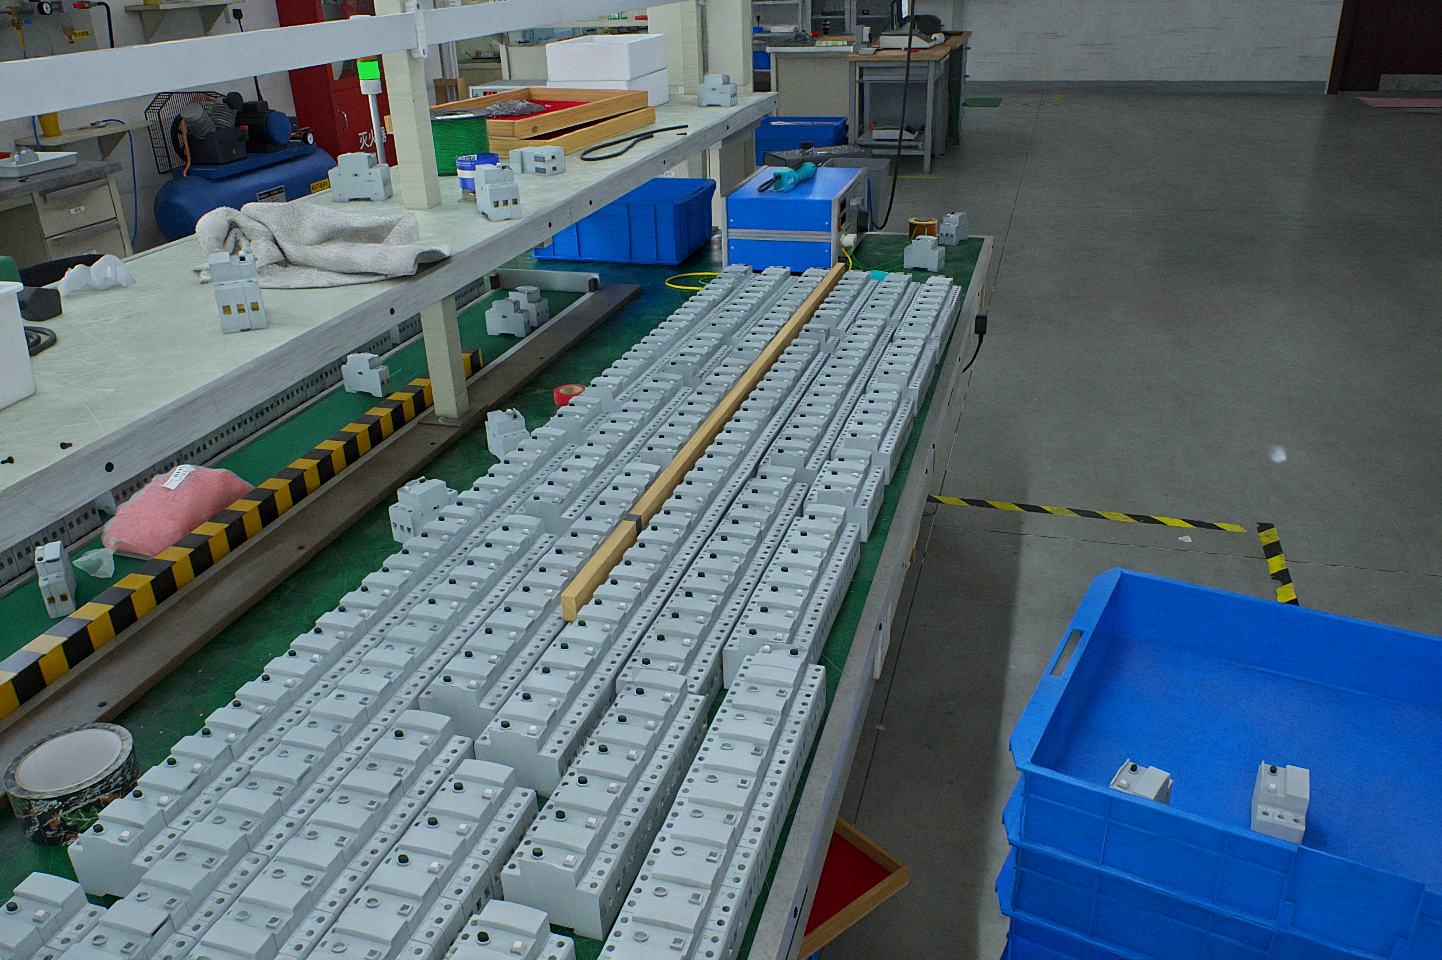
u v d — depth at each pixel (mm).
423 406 1836
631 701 995
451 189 1752
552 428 1571
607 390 1714
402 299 1232
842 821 1760
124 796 972
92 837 864
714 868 813
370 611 1160
